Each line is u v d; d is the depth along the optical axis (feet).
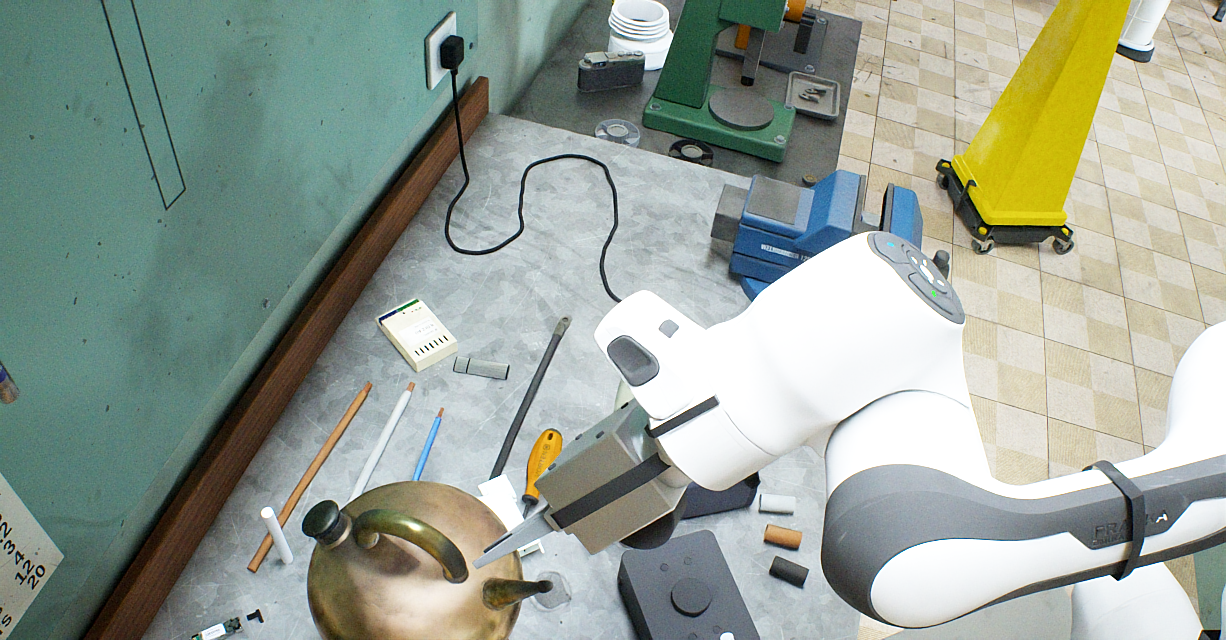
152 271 2.415
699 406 1.645
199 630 2.798
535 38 5.567
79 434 2.260
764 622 3.045
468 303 3.900
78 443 2.264
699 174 4.645
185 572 2.929
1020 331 8.312
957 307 1.545
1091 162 10.448
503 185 4.440
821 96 5.859
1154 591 2.365
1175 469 1.373
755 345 1.613
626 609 3.035
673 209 4.440
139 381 2.485
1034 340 8.251
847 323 1.512
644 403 1.710
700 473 1.703
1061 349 8.208
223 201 2.680
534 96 5.538
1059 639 3.587
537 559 3.131
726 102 5.397
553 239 4.216
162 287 2.484
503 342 3.774
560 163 4.596
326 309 3.572
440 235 4.164
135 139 2.179
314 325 3.502
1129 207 9.914
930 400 1.623
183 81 2.303
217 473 3.021
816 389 1.564
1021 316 8.452
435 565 2.296
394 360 3.653
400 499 2.435
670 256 4.215
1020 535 1.383
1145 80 12.164
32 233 1.903
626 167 4.624
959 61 11.692
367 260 3.841
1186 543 1.412
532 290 3.987
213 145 2.538
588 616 3.005
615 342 1.704
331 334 3.684
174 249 2.493
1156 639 2.280
